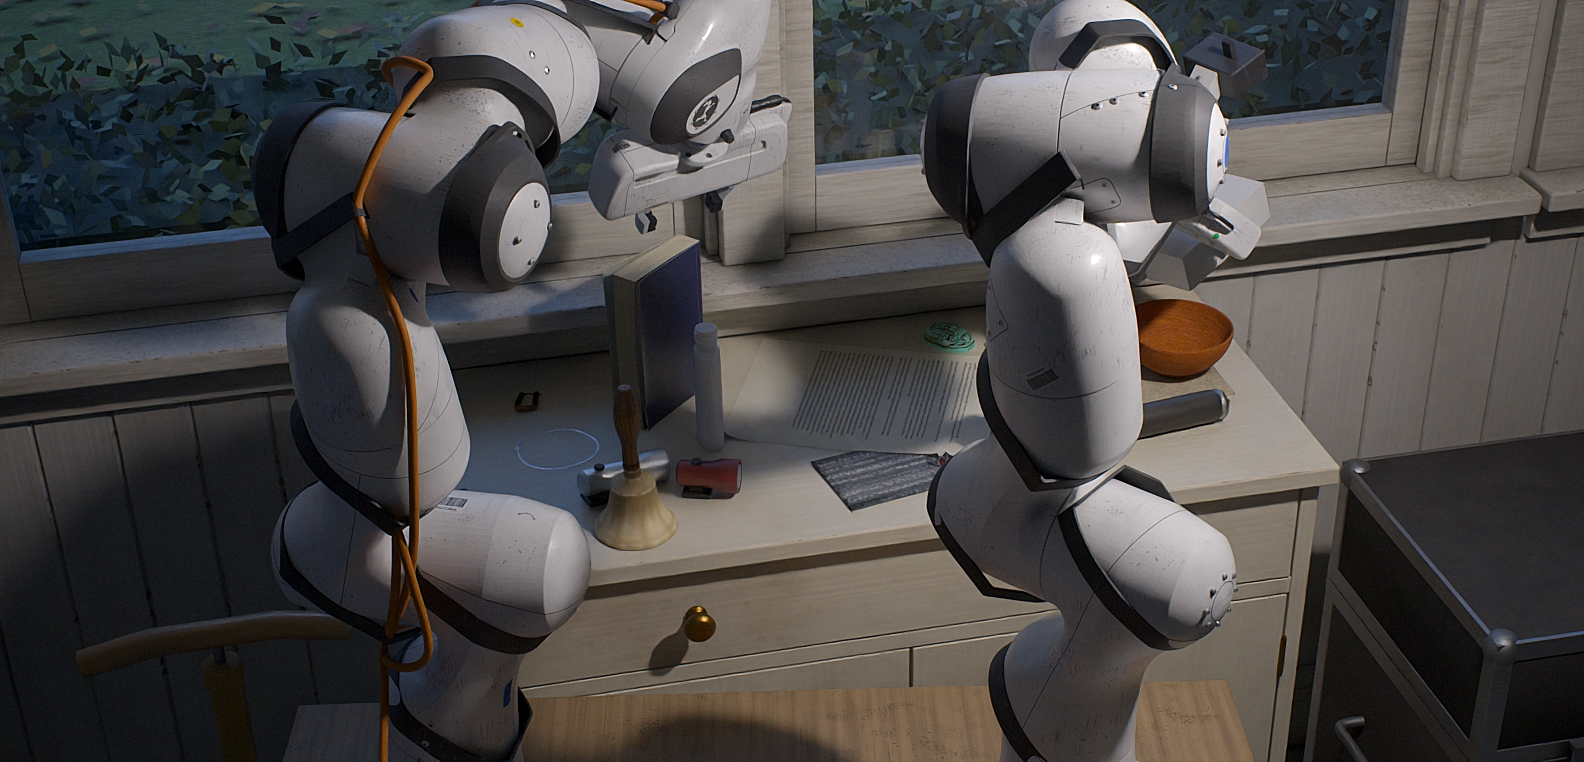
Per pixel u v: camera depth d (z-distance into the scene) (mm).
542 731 1957
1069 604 1590
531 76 1474
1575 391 2645
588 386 2259
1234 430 2148
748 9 1766
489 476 2107
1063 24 1526
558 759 1922
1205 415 2140
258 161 1435
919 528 2017
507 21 1480
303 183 1417
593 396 2240
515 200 1389
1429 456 2393
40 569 2323
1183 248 2053
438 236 1382
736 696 1994
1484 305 2550
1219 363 2268
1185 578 1532
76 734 2441
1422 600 2238
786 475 2095
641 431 2175
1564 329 2593
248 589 2391
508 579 1565
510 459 2134
